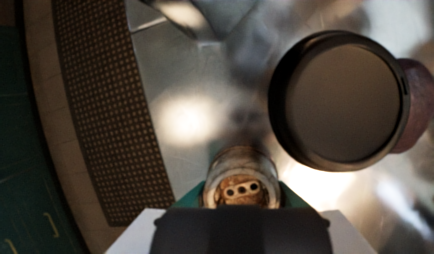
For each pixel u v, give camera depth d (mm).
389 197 193
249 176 176
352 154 90
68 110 1213
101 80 1151
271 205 158
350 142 89
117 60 1124
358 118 87
